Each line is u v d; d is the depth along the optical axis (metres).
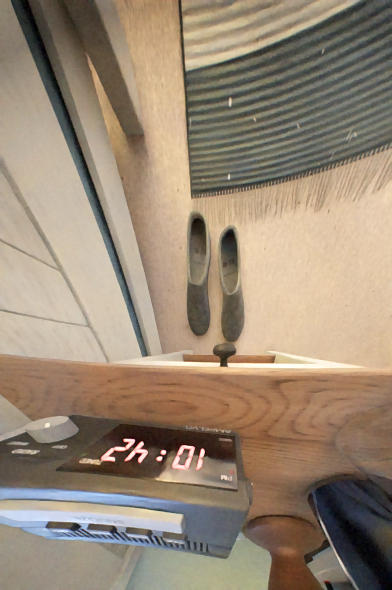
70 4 0.302
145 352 0.510
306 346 0.569
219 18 0.338
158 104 0.373
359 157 0.378
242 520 0.074
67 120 0.316
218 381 0.108
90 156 0.321
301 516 0.225
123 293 0.403
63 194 0.225
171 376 0.110
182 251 0.462
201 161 0.388
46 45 0.291
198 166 0.392
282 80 0.349
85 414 0.144
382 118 0.361
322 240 0.430
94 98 0.339
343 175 0.387
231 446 0.106
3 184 0.184
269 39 0.339
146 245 0.467
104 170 0.341
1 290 0.171
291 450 0.143
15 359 0.119
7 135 0.189
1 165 0.184
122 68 0.335
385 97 0.354
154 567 0.415
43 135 0.216
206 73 0.353
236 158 0.382
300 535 0.217
